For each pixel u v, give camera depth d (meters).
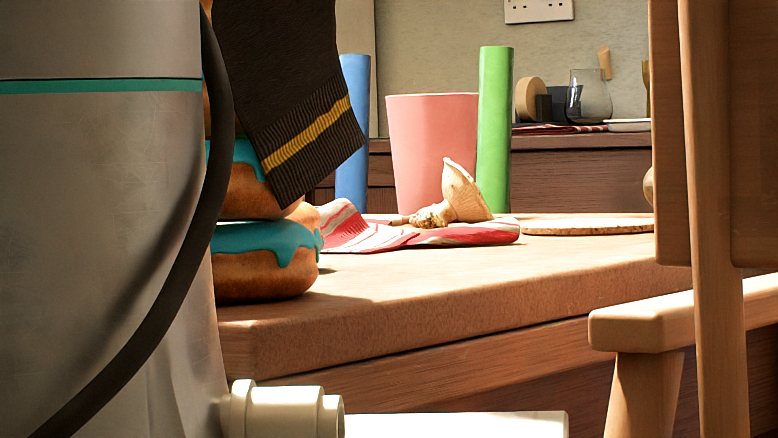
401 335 0.904
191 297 0.500
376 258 1.174
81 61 0.469
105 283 0.474
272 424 0.504
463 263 1.109
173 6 0.495
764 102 0.876
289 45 0.891
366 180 2.054
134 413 0.477
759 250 0.882
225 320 0.828
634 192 3.150
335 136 0.913
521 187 3.266
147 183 0.484
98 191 0.473
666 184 0.906
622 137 3.143
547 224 1.359
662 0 0.901
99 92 0.473
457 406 1.072
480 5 3.777
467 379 0.954
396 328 0.900
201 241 0.489
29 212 0.463
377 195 3.438
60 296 0.467
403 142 1.544
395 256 1.186
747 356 1.385
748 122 0.881
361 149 2.048
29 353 0.463
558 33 3.686
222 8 0.867
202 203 0.498
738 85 0.883
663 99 0.904
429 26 3.845
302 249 0.910
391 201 3.422
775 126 0.874
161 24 0.490
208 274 0.515
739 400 0.897
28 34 0.462
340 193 2.046
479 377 0.963
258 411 0.506
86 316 0.470
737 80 0.883
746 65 0.880
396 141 1.551
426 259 1.151
